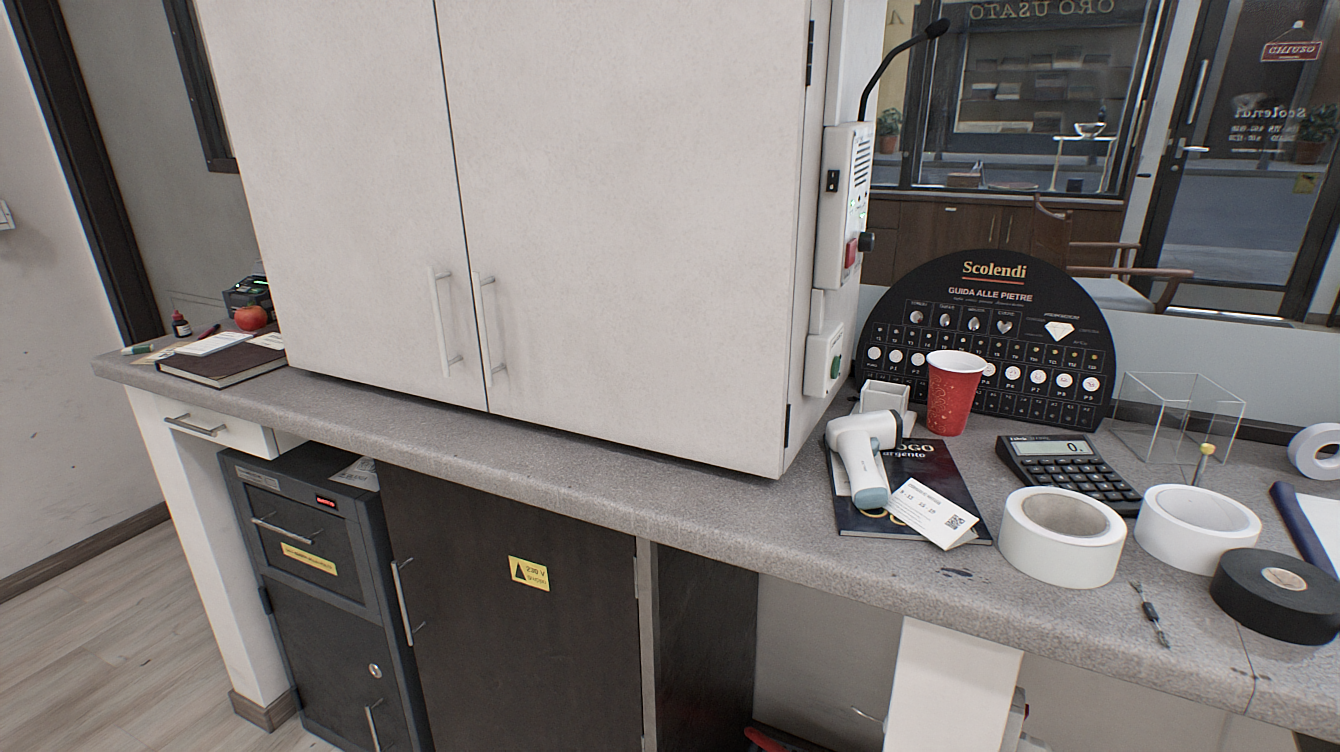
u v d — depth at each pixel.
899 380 1.098
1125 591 0.683
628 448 0.972
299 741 1.692
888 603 0.714
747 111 0.699
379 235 1.004
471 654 1.188
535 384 0.971
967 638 0.732
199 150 1.915
